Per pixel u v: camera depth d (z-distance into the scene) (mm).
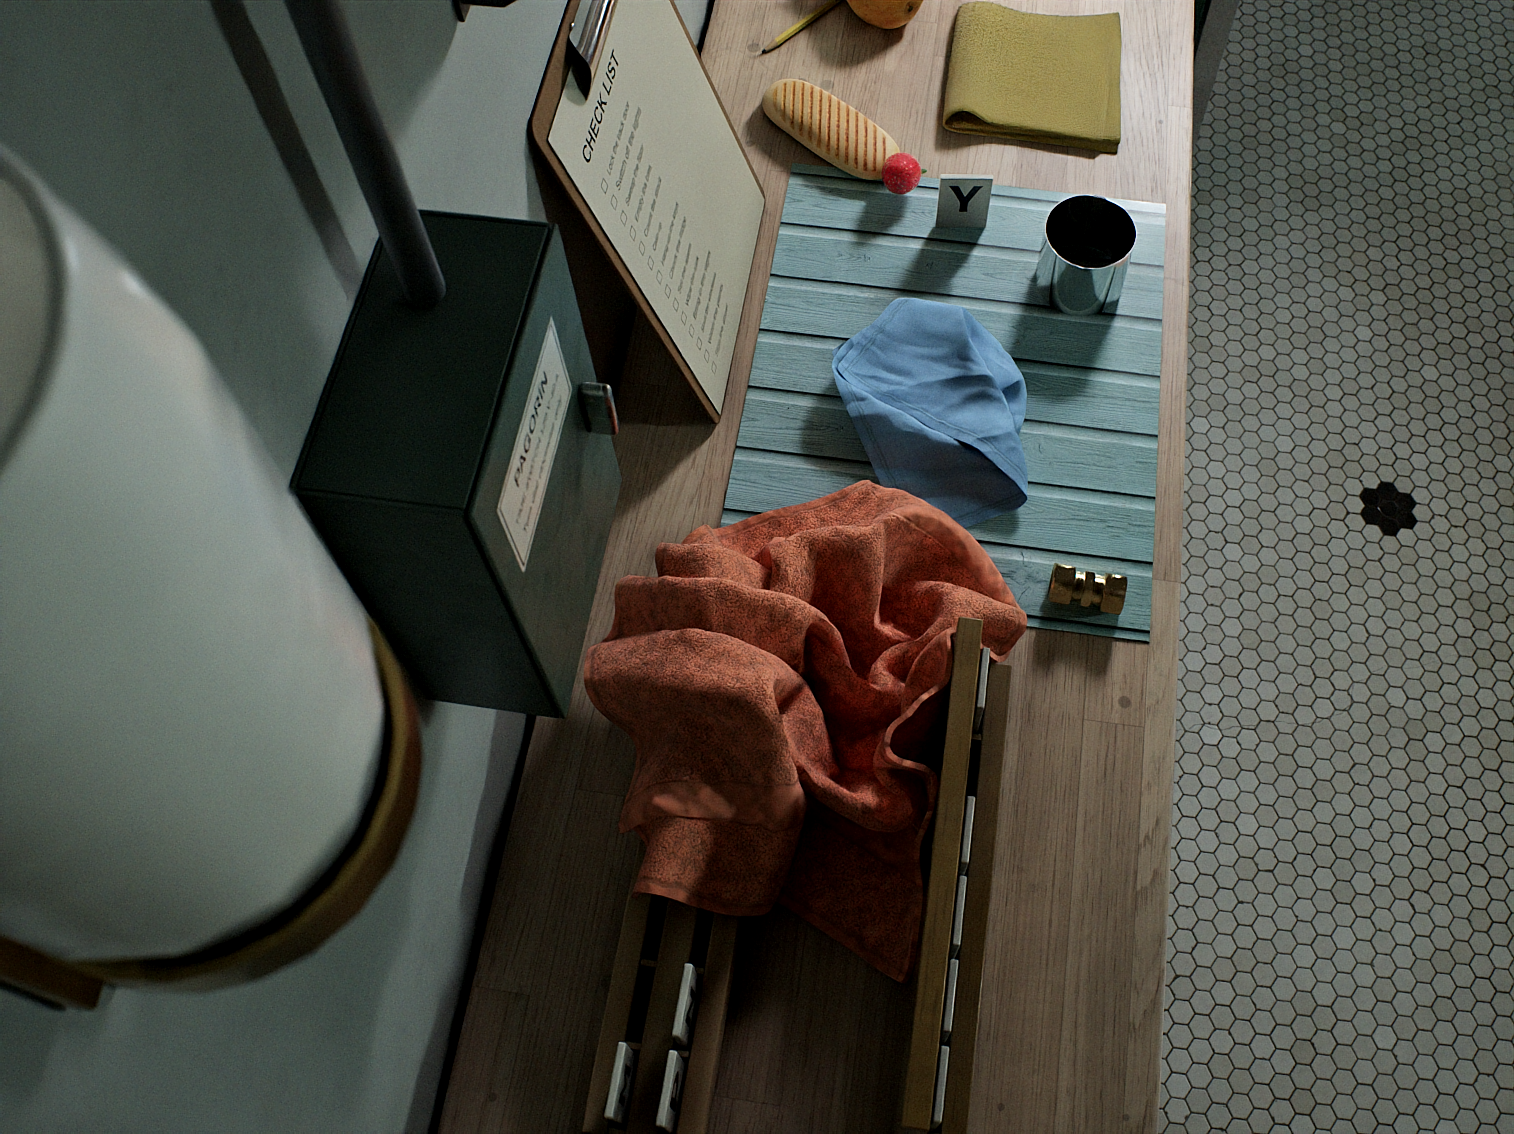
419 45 654
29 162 386
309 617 257
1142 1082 872
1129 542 1043
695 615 924
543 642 706
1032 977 902
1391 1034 1734
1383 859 1836
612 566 1040
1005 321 1134
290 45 530
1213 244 2301
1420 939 1787
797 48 1276
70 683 194
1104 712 984
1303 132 2411
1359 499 2082
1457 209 2332
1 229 232
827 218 1184
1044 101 1229
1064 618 1015
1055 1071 875
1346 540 2051
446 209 718
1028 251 1166
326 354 599
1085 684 994
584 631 792
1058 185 1200
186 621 211
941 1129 833
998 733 947
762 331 1132
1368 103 2442
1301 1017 1746
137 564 197
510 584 636
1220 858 1840
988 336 1117
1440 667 1958
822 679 958
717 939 886
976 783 933
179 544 206
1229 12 1803
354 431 589
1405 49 2502
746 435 1088
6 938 398
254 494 235
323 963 674
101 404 189
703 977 876
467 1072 878
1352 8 2550
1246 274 2272
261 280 533
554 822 952
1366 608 2001
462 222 640
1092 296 1113
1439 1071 1712
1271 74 2474
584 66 889
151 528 200
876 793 937
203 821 242
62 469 182
